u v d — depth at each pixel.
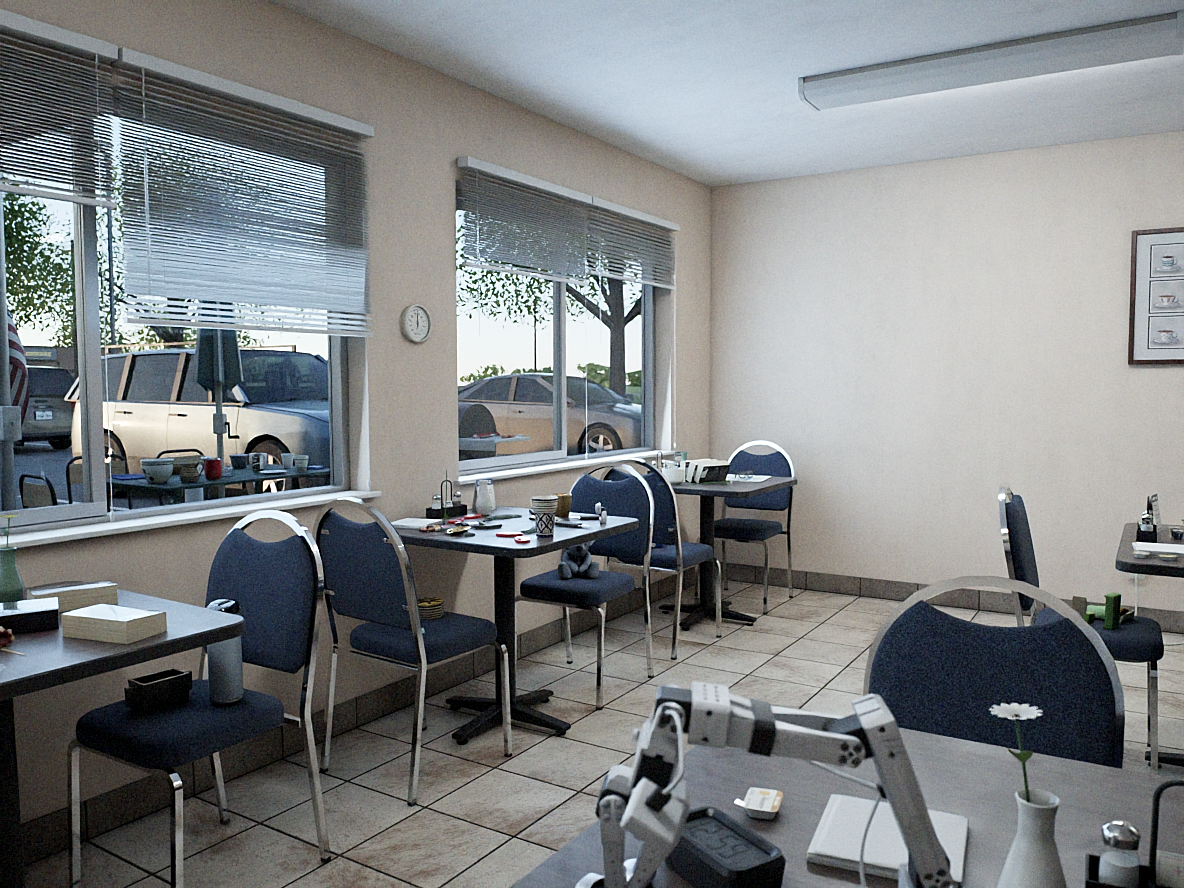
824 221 5.362
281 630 2.332
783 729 0.670
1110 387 4.618
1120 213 4.546
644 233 4.947
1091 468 4.687
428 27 3.137
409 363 3.507
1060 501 4.774
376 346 3.357
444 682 3.729
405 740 3.211
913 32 3.182
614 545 3.872
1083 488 4.712
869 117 4.215
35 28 2.242
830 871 0.945
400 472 3.486
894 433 5.219
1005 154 4.815
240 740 2.159
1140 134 4.462
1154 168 4.454
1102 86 3.743
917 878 0.678
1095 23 3.082
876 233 5.205
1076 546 4.746
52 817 2.396
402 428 3.487
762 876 0.875
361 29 3.148
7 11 2.184
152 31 2.569
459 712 3.488
